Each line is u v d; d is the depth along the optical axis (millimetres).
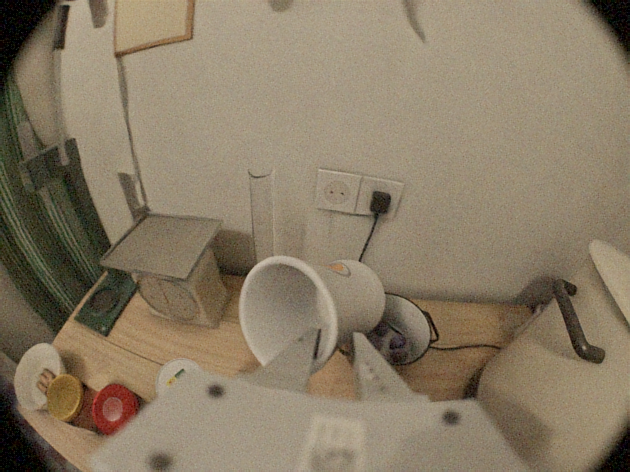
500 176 402
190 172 451
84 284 520
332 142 402
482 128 351
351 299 170
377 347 450
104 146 406
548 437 149
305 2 253
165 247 367
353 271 213
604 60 175
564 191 390
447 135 371
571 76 235
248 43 297
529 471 153
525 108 307
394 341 464
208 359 408
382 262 568
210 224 437
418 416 61
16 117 188
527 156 364
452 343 501
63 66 257
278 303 206
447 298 640
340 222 506
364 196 454
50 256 369
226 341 449
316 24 277
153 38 267
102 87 316
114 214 535
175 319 440
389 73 319
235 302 533
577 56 203
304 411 63
